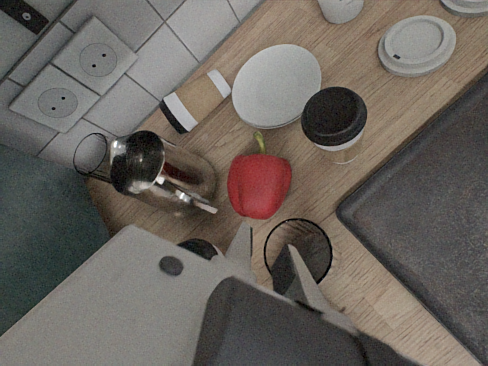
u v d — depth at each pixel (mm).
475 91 348
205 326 57
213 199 452
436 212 332
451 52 371
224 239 426
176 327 57
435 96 371
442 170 341
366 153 384
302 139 424
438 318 296
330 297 352
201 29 502
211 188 444
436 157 348
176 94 458
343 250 361
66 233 354
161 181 356
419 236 331
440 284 312
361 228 356
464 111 350
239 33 530
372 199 361
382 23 428
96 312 52
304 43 470
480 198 320
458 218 322
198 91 454
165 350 52
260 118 438
